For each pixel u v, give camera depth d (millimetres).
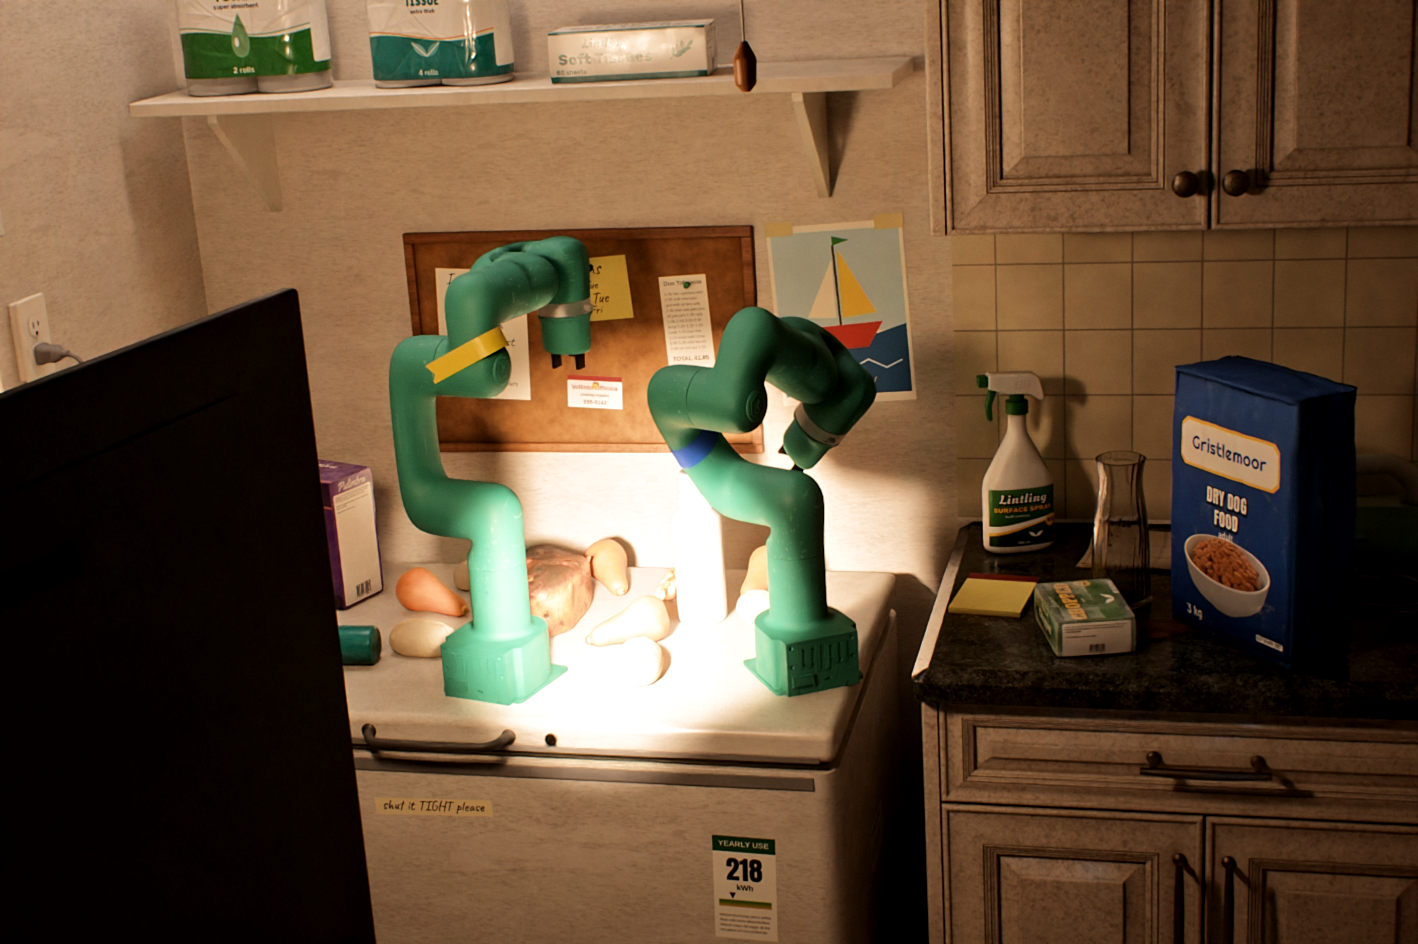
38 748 797
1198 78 2525
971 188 2633
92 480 817
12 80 2776
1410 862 2519
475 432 3278
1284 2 2481
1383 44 2460
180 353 867
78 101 2942
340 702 999
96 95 2991
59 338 2898
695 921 2690
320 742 985
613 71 2866
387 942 2819
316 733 981
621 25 2920
